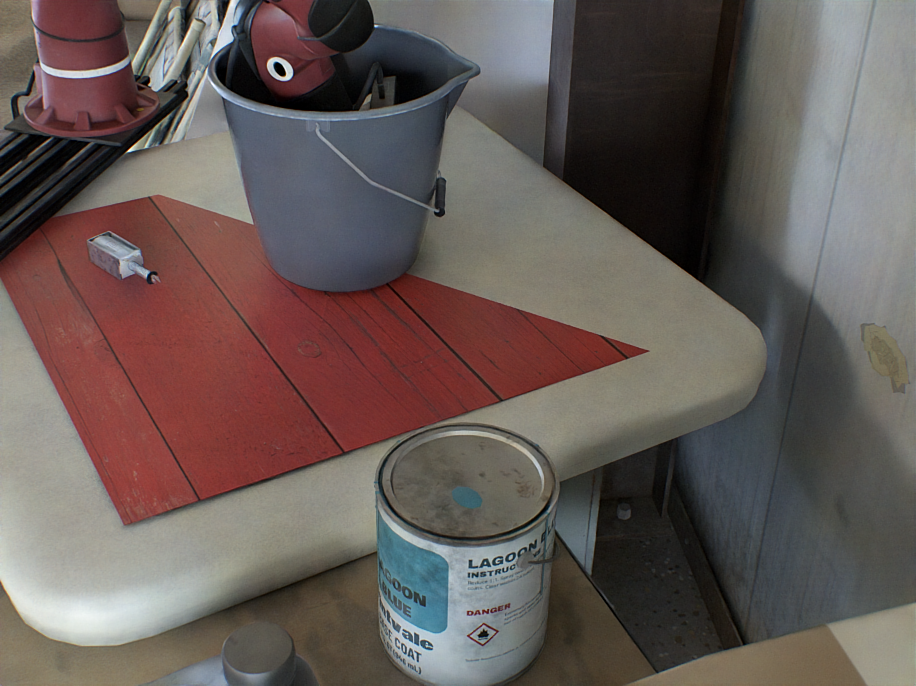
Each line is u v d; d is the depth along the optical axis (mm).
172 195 1810
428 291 1602
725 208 2070
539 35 2338
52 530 1228
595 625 1227
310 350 1485
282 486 1286
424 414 1385
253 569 1212
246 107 1417
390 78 1571
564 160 1959
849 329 1629
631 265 1662
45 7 1798
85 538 1220
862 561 1631
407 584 1102
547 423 1379
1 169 1847
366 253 1541
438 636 1118
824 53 1653
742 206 1991
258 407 1390
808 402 1779
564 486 1764
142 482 1280
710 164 2020
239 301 1573
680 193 2105
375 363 1465
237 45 1450
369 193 1479
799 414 1816
